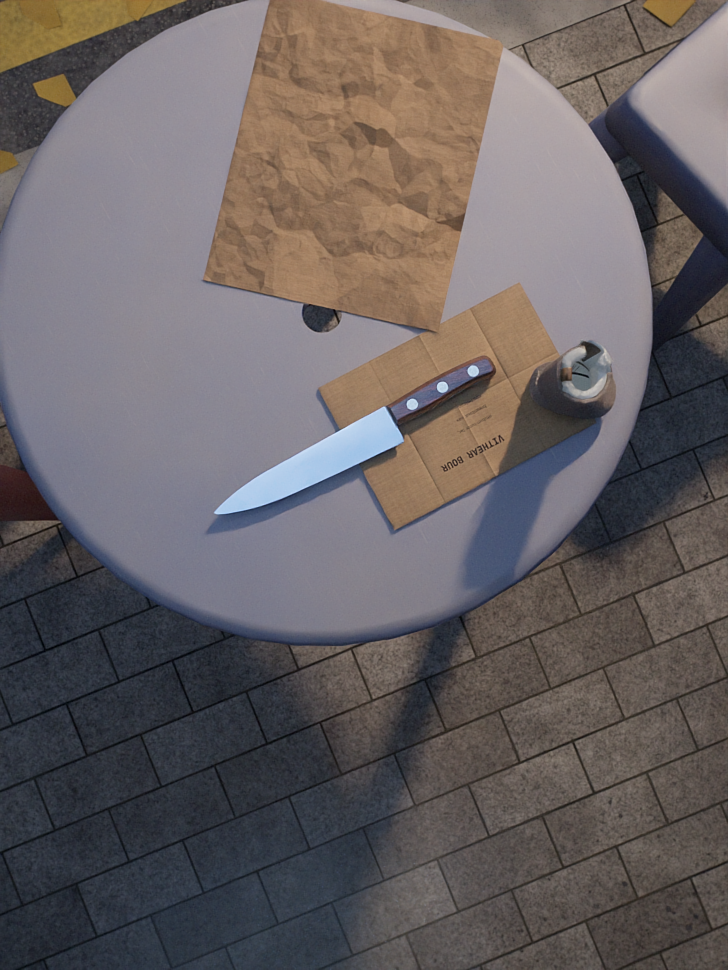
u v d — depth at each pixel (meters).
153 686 1.609
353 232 0.953
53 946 1.592
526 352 0.948
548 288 0.954
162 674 1.610
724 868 1.609
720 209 1.193
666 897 1.606
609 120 1.248
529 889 1.604
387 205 0.954
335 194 0.954
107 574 1.615
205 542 0.941
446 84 0.959
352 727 1.610
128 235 0.951
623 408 0.951
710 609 1.624
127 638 1.611
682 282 1.376
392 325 0.951
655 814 1.611
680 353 1.639
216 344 0.948
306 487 0.932
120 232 0.951
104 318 0.948
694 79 1.190
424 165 0.956
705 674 1.620
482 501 0.946
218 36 0.959
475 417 0.945
